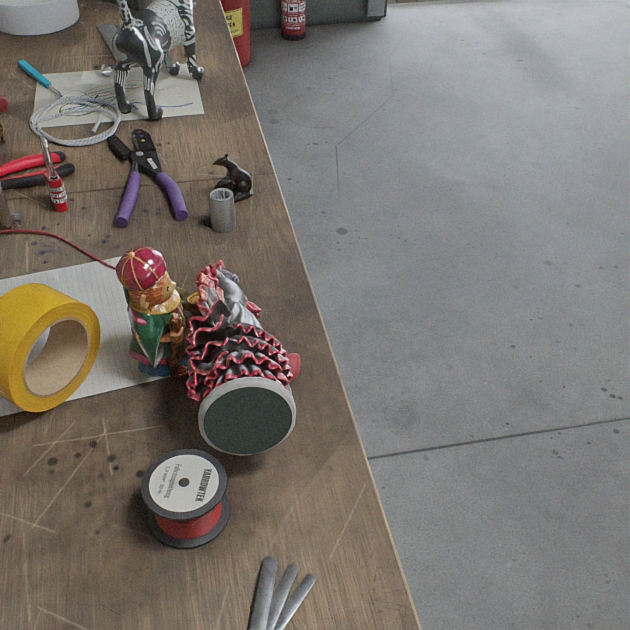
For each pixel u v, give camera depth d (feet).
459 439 6.093
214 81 4.102
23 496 2.203
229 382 2.051
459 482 5.796
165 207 3.252
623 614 5.054
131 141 3.642
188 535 2.085
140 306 2.376
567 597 5.136
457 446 6.042
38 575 2.026
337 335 6.937
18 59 4.269
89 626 1.927
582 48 11.462
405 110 10.008
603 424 6.221
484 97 10.295
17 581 2.013
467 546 5.404
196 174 3.440
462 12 12.412
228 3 10.091
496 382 6.542
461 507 5.636
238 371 2.104
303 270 2.958
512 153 9.259
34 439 2.352
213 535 2.106
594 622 5.012
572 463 5.935
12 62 4.241
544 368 6.668
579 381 6.561
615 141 9.493
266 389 2.053
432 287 7.437
